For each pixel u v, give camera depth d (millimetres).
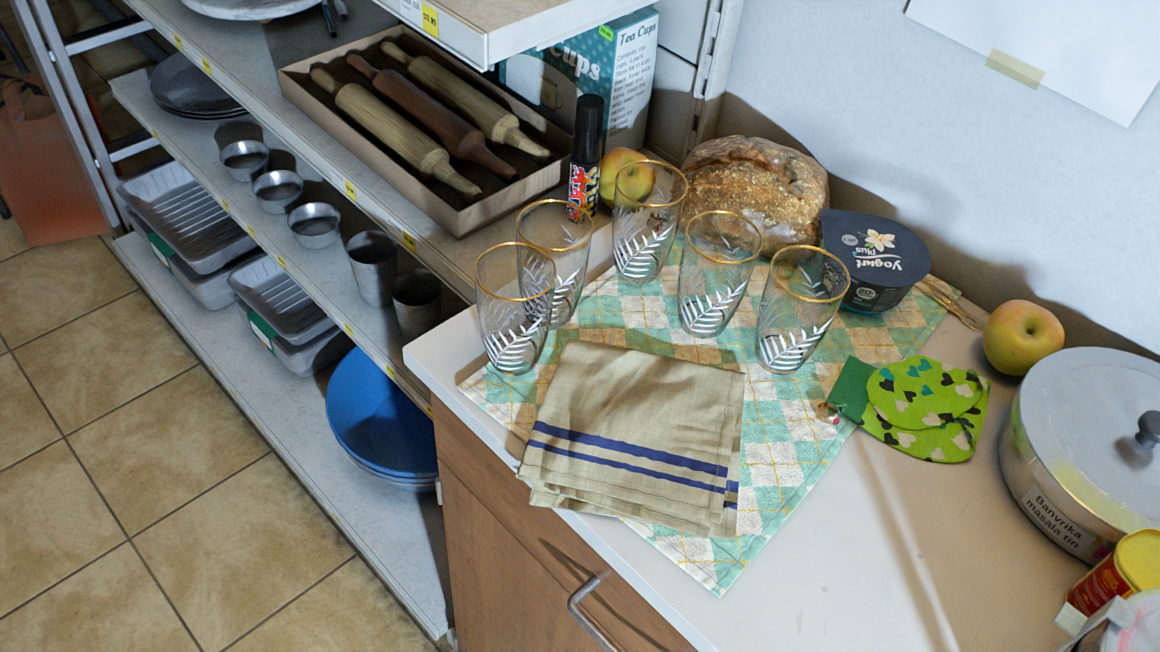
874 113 846
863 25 807
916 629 621
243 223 1436
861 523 680
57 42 1619
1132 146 680
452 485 918
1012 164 765
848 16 814
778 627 616
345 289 1317
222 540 1552
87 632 1418
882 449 732
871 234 828
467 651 1273
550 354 776
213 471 1649
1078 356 733
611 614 759
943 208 841
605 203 998
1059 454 659
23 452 1648
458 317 806
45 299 1925
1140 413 692
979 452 736
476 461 823
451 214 916
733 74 956
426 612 1353
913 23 769
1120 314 757
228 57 1165
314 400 1622
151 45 2554
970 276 856
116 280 1980
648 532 659
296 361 1584
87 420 1709
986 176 790
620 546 653
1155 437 650
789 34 874
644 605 694
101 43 1705
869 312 822
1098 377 715
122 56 2639
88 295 1942
